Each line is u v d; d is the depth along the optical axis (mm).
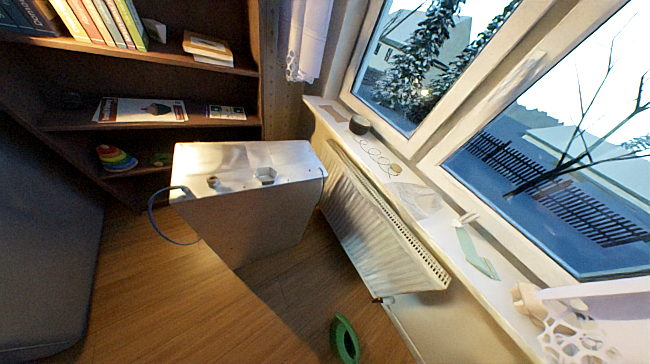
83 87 645
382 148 850
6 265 446
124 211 932
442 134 647
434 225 569
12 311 431
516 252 538
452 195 656
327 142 976
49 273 539
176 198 357
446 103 596
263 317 835
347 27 798
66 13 410
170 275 820
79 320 588
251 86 926
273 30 863
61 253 594
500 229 558
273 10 803
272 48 922
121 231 868
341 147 1018
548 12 392
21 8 374
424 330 828
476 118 539
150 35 615
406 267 698
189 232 977
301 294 960
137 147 860
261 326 810
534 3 395
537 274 509
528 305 416
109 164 710
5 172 500
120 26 472
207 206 411
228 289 862
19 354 434
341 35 812
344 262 1181
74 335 562
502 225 551
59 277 564
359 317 980
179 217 1012
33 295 482
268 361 739
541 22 403
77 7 412
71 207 685
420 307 813
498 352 568
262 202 519
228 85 924
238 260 844
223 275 895
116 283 737
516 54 448
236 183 436
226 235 575
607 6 326
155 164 810
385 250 781
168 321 716
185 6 638
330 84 998
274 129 1355
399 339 972
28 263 495
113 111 638
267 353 755
